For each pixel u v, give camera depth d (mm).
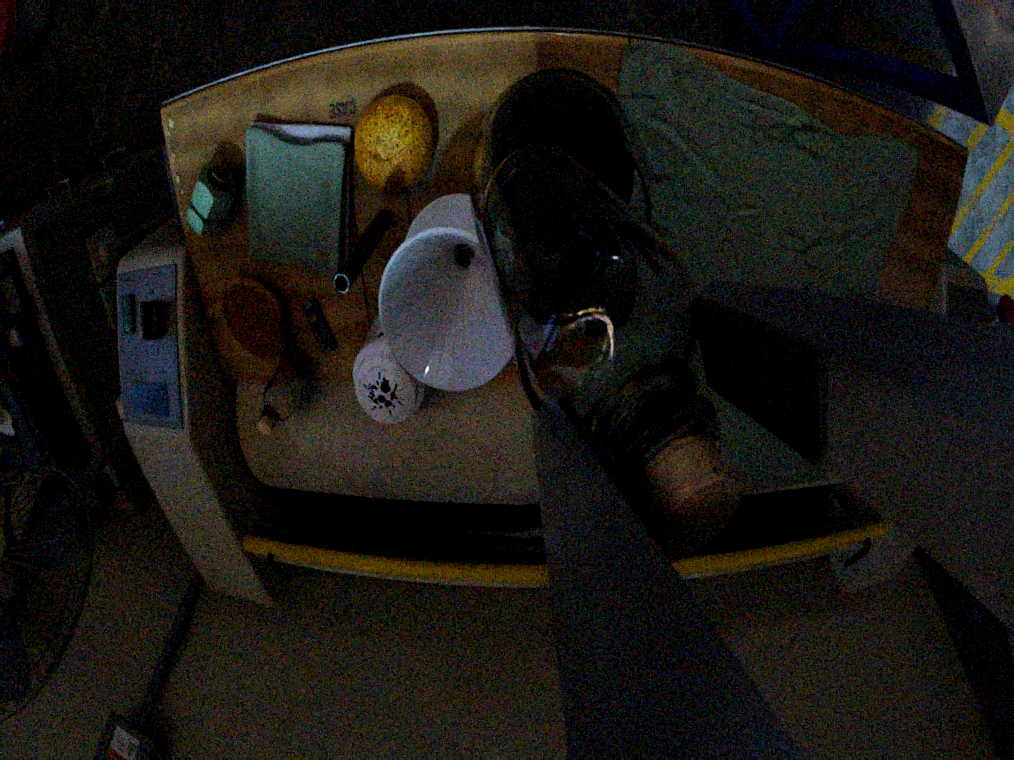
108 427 692
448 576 484
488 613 700
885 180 347
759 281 417
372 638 657
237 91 337
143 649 558
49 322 516
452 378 359
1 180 1115
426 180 385
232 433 517
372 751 521
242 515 530
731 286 76
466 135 365
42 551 304
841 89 315
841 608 626
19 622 278
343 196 379
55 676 444
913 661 503
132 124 1127
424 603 711
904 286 403
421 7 1043
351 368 485
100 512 764
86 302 622
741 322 67
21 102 965
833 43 980
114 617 584
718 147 357
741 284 75
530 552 557
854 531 473
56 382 573
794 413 60
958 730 371
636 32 1058
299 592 707
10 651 229
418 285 356
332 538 564
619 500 52
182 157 363
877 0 873
